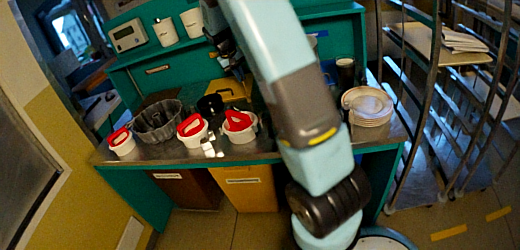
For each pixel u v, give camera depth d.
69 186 0.972
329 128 0.311
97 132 1.325
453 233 0.772
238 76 0.876
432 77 0.515
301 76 0.307
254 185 1.255
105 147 1.144
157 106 1.130
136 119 1.068
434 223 0.895
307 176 0.332
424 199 0.934
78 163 1.055
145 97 1.496
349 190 0.344
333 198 0.341
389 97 0.677
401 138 0.600
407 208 0.956
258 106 0.990
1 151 0.725
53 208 0.852
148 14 1.172
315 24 1.036
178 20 1.171
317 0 0.956
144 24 1.217
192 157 0.862
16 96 0.747
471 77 0.793
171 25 1.097
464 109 1.351
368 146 0.651
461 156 0.689
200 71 1.357
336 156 0.327
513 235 0.442
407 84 0.757
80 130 1.099
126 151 1.019
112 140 1.060
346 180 0.352
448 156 0.969
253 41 0.301
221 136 0.908
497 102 0.588
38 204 0.868
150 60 1.371
